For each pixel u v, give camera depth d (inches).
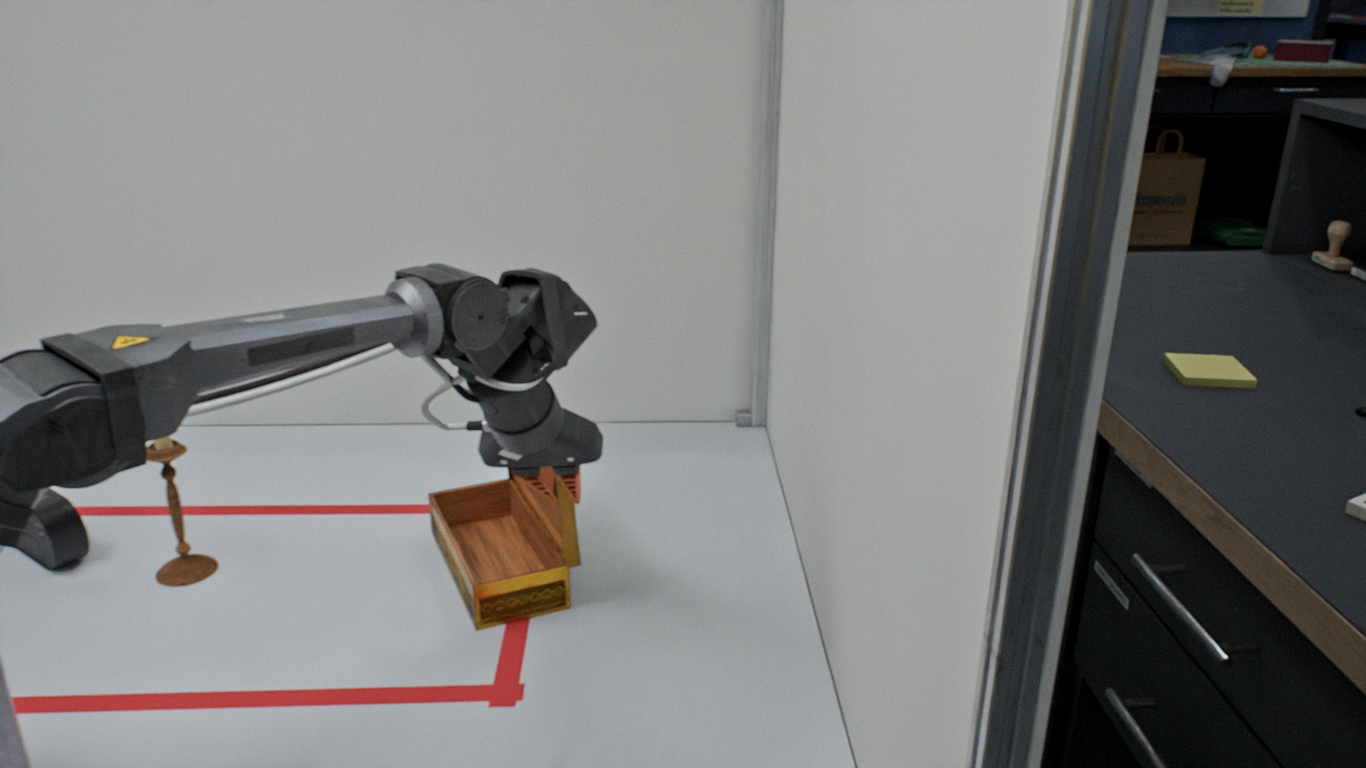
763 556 43.94
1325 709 33.00
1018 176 18.31
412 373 54.92
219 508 47.39
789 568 43.10
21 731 33.86
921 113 24.60
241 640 38.38
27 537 42.87
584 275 53.29
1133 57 13.76
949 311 22.47
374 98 49.75
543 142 50.77
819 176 38.69
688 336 54.69
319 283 52.97
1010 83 18.67
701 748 33.34
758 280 52.88
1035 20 17.47
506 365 32.00
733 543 44.89
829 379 36.92
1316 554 33.34
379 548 44.33
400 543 44.72
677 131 50.80
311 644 38.19
